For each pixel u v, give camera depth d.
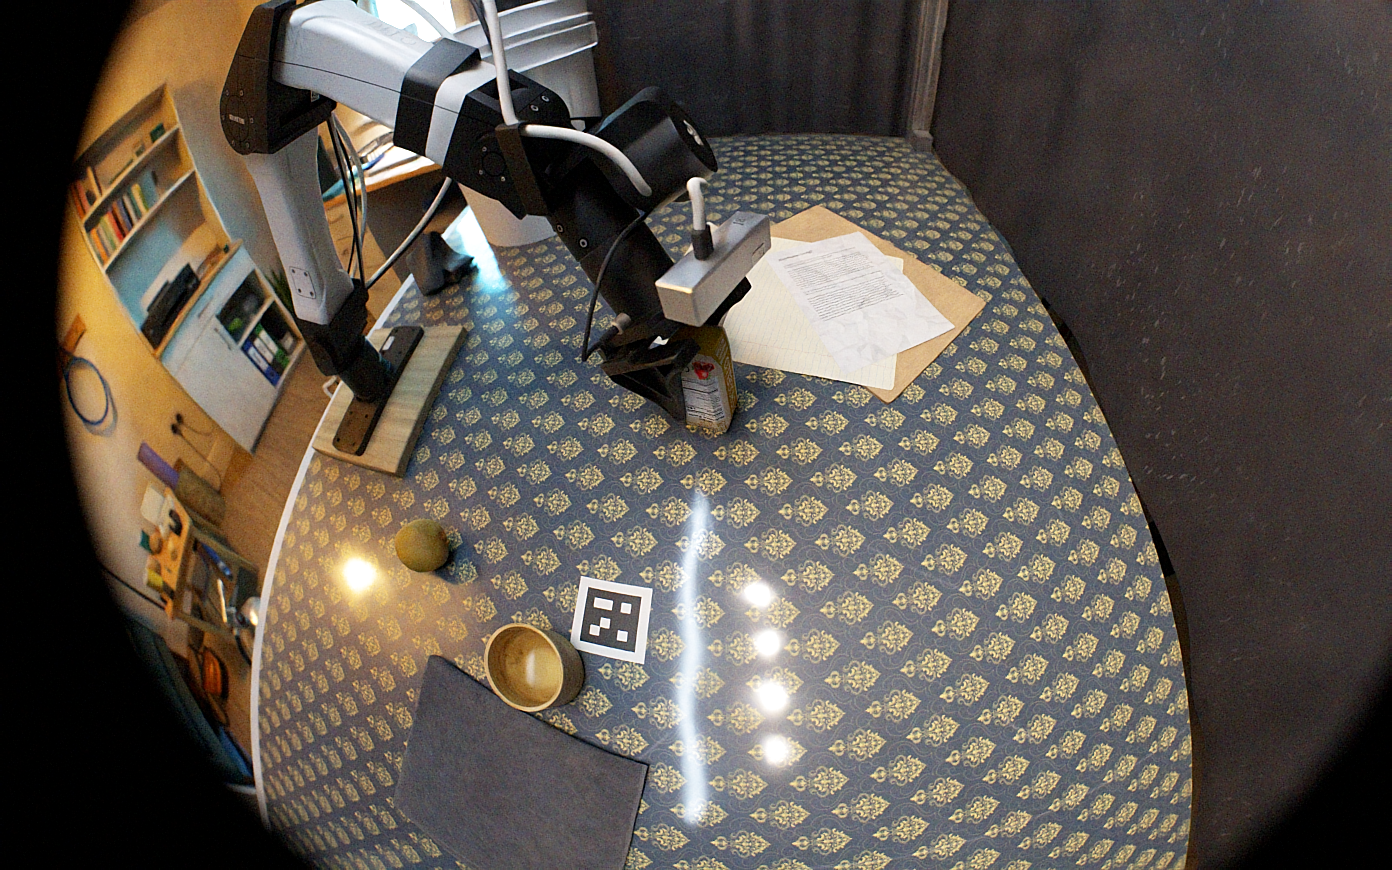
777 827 0.127
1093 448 0.324
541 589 0.248
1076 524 0.274
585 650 0.219
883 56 0.736
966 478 0.319
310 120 0.151
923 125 0.797
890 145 0.821
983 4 0.492
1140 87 0.254
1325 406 0.093
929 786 0.142
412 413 0.338
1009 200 0.548
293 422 1.005
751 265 0.254
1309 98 0.075
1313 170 0.090
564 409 0.372
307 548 0.206
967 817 0.115
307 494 0.250
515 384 0.391
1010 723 0.167
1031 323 0.447
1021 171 0.506
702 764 0.164
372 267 1.180
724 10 0.656
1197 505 0.208
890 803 0.137
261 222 1.066
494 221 0.542
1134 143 0.286
